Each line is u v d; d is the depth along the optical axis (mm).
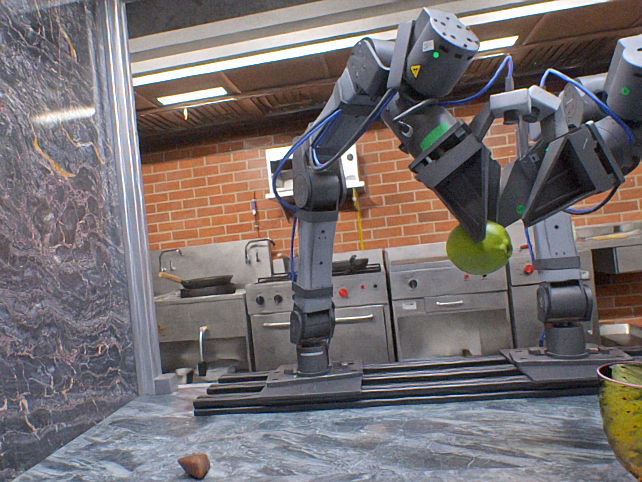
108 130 915
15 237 642
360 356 2208
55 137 751
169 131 3117
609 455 495
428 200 2913
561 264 715
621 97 421
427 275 2155
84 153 826
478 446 550
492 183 466
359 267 2316
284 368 828
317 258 732
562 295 711
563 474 465
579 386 679
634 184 2707
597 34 2226
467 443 561
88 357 774
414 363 846
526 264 2078
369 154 2974
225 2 1953
